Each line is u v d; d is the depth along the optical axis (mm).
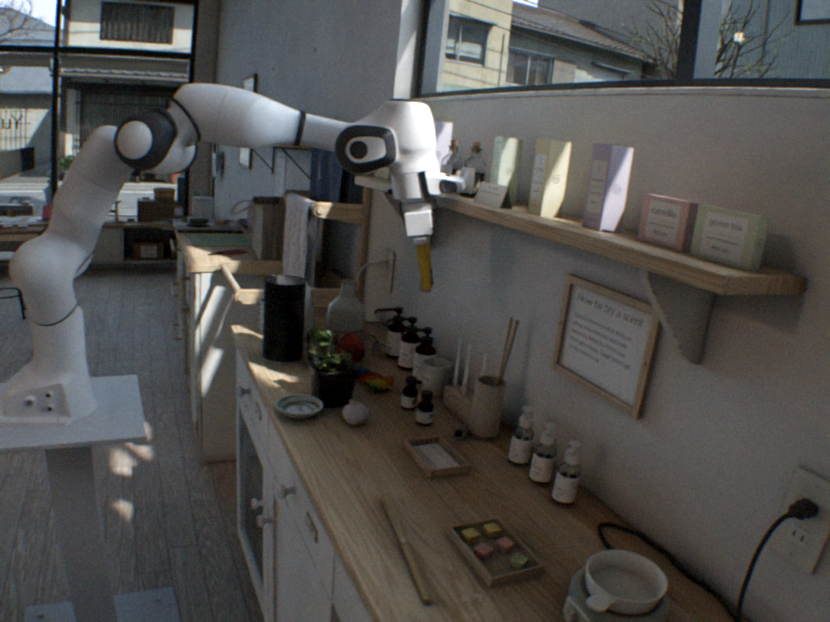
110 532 1959
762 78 745
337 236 2259
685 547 815
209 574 1834
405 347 1478
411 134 1024
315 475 987
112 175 1079
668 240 735
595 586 674
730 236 638
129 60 5568
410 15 1686
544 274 1123
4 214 5380
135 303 4628
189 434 2716
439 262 1513
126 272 5580
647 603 648
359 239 1970
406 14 1680
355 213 1920
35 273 1027
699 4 827
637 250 685
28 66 5225
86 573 1315
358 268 1985
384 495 918
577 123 1015
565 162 931
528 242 1166
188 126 1045
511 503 956
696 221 679
